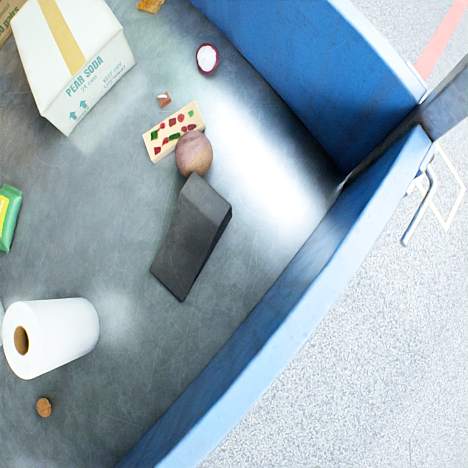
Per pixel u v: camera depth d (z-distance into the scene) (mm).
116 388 595
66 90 572
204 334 611
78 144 675
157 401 591
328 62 453
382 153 455
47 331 412
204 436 287
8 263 635
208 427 289
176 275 607
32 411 581
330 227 454
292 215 643
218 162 661
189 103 683
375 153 483
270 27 522
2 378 591
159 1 726
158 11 726
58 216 650
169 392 594
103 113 685
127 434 579
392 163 331
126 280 628
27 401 585
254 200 649
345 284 308
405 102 358
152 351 607
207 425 289
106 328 614
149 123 678
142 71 699
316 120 606
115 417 585
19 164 673
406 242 366
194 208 551
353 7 359
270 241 636
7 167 673
